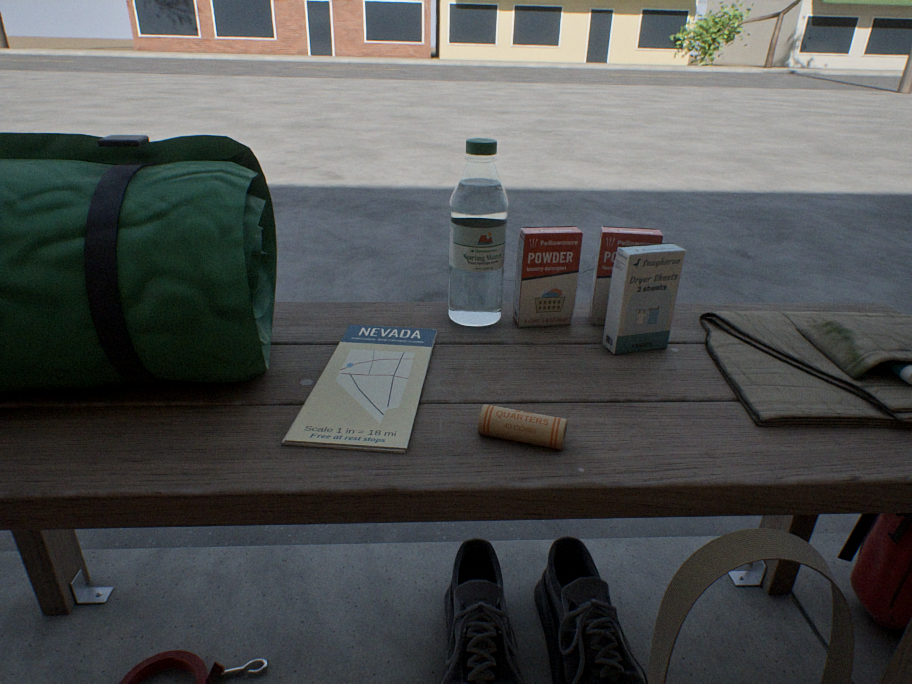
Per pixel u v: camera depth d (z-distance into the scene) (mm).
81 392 558
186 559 967
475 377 601
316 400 546
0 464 463
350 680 791
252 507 450
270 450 487
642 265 613
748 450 503
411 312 741
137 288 466
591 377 607
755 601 921
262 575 942
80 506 441
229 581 930
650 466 480
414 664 814
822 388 584
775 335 671
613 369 623
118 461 469
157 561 962
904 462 493
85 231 465
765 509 478
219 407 541
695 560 450
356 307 750
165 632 848
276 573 946
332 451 487
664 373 618
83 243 462
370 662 815
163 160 550
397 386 572
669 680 802
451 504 459
